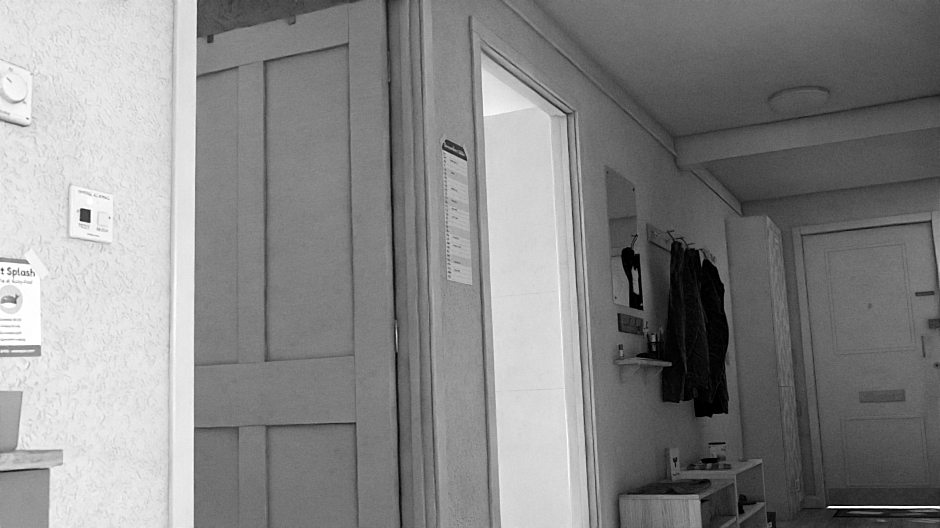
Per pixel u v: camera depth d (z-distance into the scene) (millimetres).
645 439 4239
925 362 6560
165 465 1598
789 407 6535
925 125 4797
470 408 2674
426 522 2432
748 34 3890
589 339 3651
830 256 6934
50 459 979
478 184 2861
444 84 2740
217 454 2679
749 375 6378
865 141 4998
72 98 1498
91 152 1522
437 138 2663
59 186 1457
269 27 2785
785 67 4301
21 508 950
